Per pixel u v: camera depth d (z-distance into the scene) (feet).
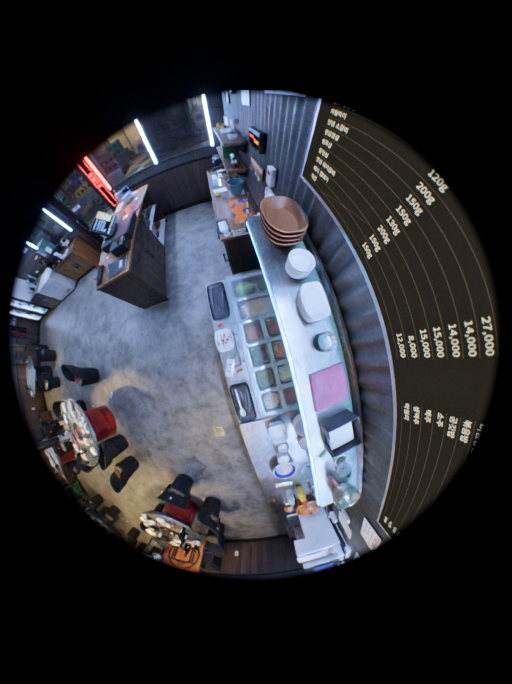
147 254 4.870
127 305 6.580
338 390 1.631
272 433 3.165
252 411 3.395
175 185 5.401
